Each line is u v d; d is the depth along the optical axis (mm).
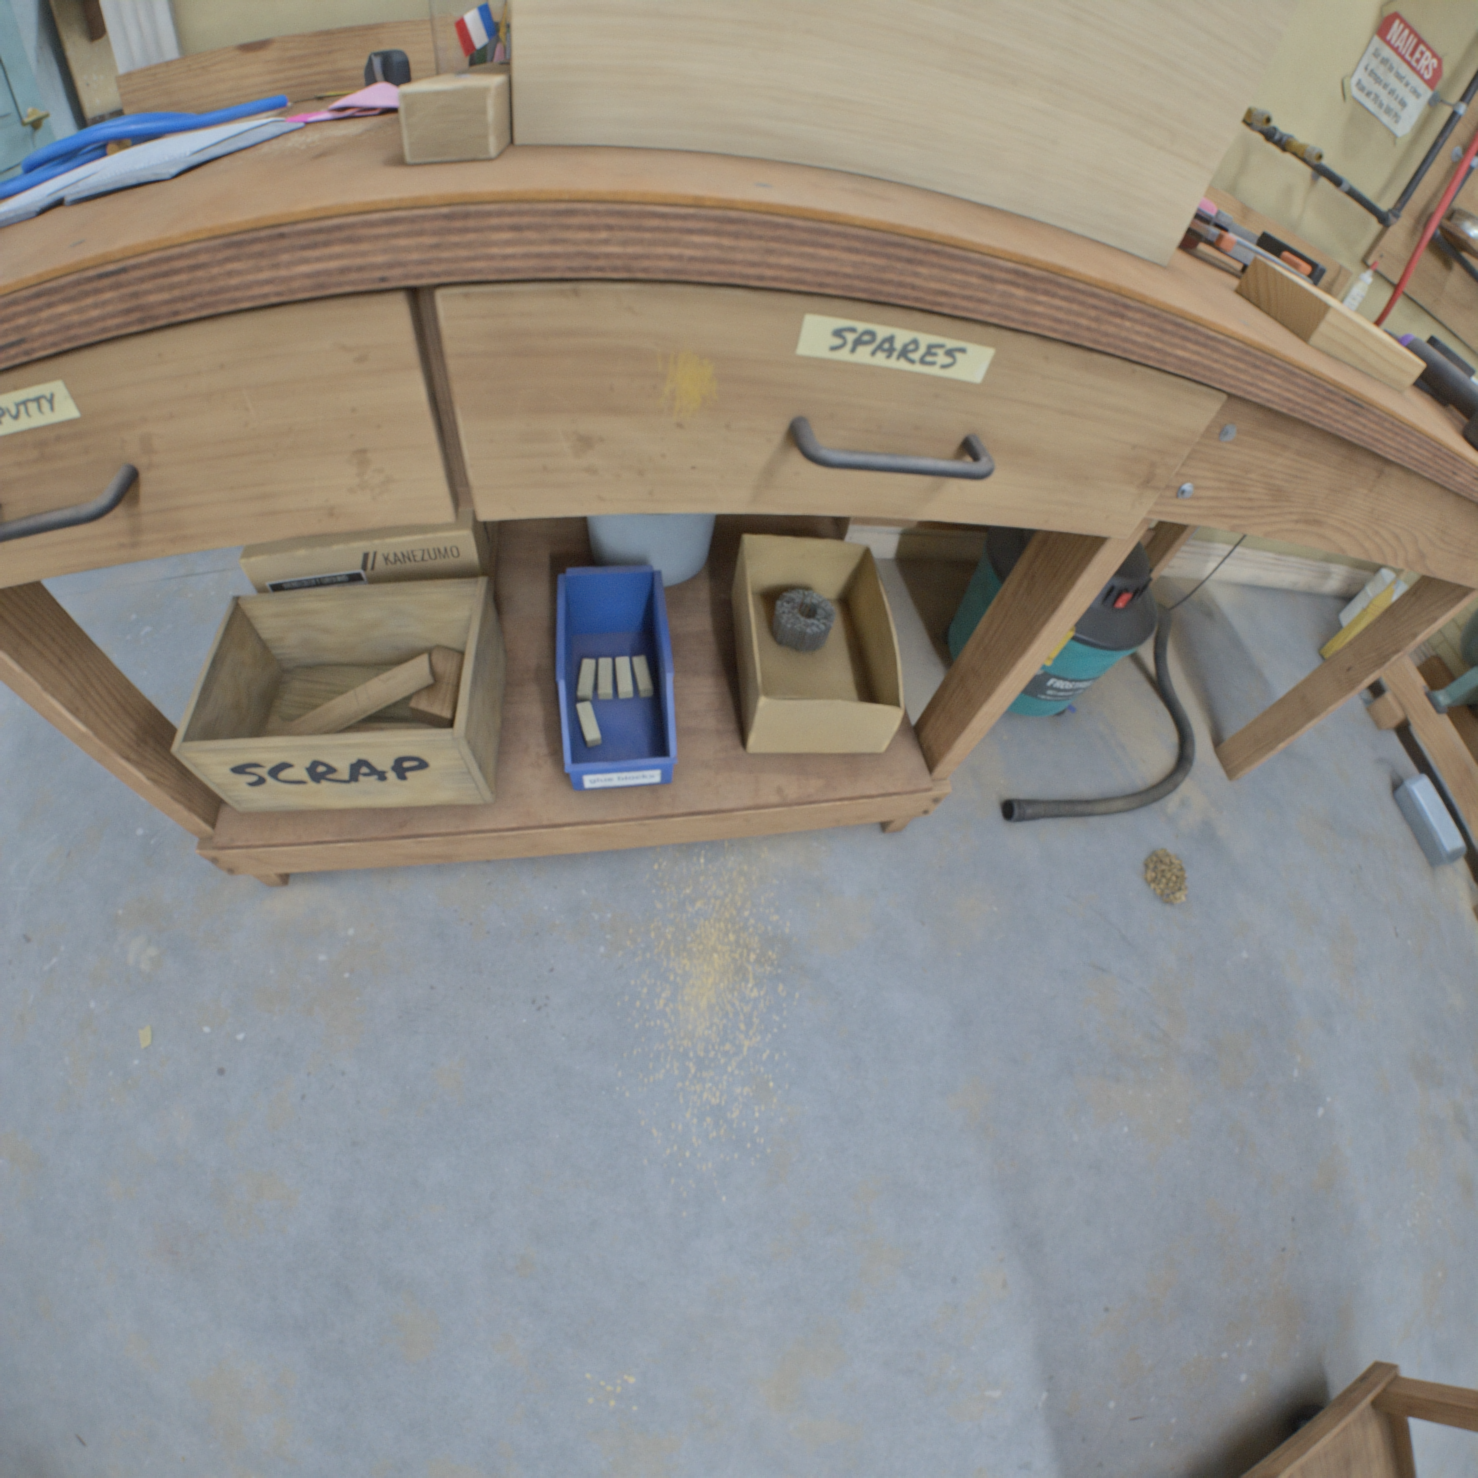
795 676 918
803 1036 862
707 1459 532
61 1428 326
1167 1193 783
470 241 199
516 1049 786
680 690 881
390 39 431
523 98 222
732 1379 596
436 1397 519
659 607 788
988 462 327
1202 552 1603
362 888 858
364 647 775
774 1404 583
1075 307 265
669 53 217
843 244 230
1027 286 254
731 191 211
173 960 729
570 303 241
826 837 1038
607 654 889
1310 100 566
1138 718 1318
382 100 319
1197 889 1100
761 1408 578
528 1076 770
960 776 1148
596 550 951
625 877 946
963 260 241
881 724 818
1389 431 345
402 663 819
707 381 290
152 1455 359
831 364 292
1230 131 253
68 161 265
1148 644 1469
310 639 739
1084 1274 709
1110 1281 704
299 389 237
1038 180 293
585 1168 719
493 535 937
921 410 324
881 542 1400
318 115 327
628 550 905
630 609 876
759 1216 720
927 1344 644
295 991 757
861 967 930
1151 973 991
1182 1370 624
